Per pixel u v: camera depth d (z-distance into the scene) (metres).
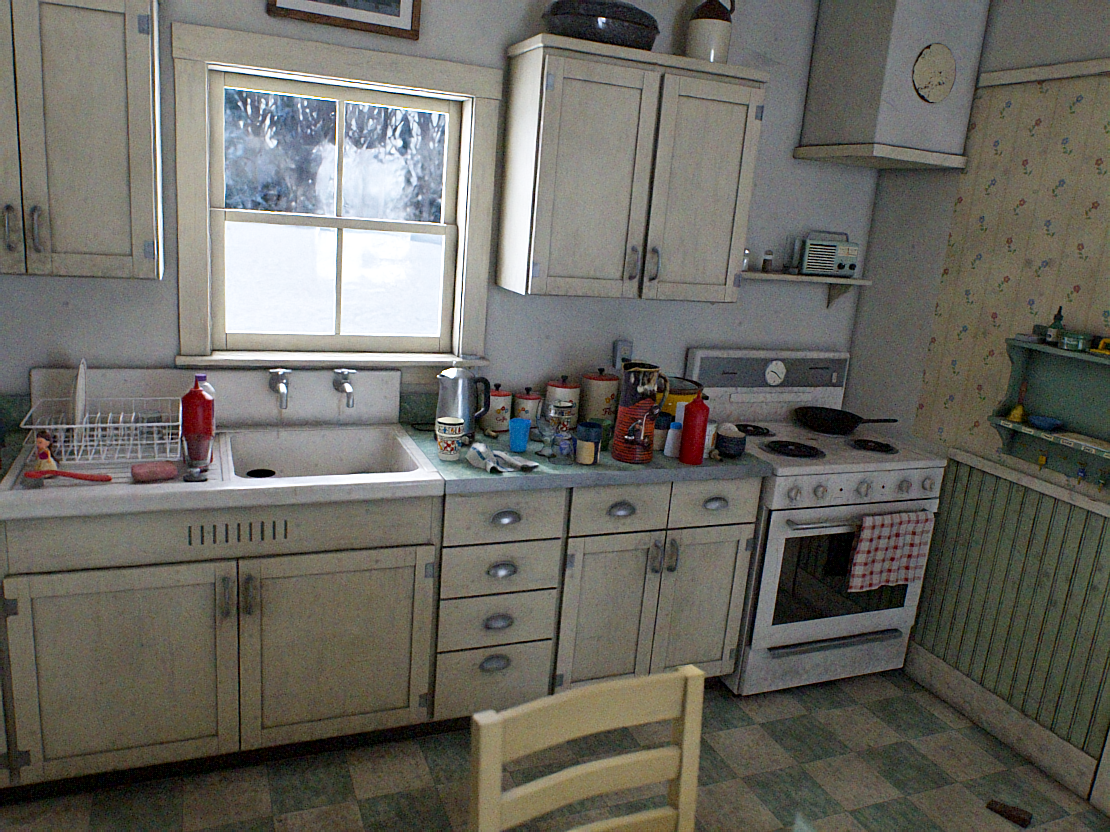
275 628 2.340
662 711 1.393
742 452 2.838
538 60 2.539
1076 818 2.569
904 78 2.882
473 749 1.242
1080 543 2.673
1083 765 2.658
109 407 2.549
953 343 3.123
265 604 2.312
